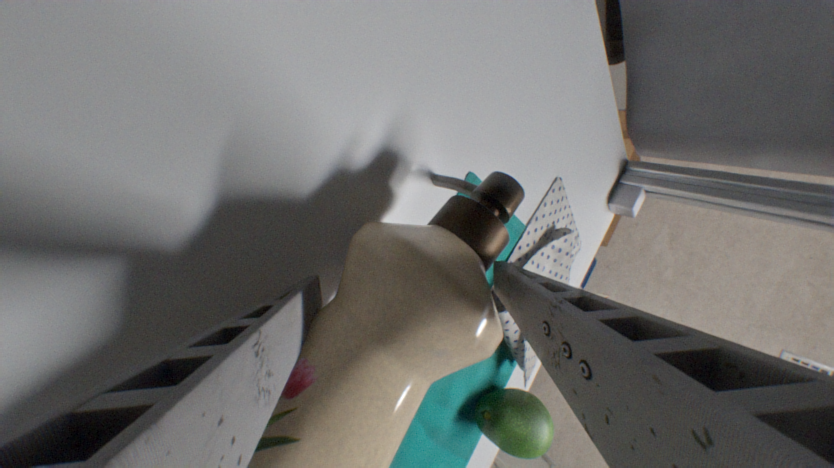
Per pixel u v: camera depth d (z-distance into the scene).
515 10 0.157
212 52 0.085
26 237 0.073
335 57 0.106
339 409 0.080
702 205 0.315
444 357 0.090
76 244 0.079
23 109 0.067
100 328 0.087
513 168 0.202
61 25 0.067
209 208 0.096
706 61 0.230
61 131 0.071
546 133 0.216
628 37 0.246
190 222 0.093
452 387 0.240
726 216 2.168
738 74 0.226
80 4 0.067
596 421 0.055
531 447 0.254
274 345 0.070
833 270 1.790
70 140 0.073
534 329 0.080
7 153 0.067
